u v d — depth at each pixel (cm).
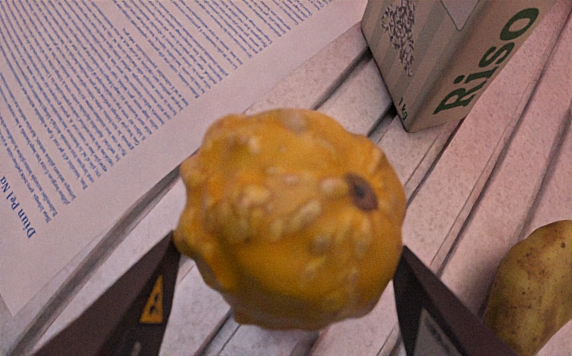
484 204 24.3
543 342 18.2
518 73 28.9
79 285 19.5
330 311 7.8
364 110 24.9
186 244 8.7
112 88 22.1
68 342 6.4
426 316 9.1
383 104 25.3
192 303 19.2
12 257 18.1
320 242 7.3
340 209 7.6
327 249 7.3
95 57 22.6
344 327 20.2
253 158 7.8
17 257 18.1
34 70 21.6
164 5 24.8
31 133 20.3
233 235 7.5
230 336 19.2
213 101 23.0
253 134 8.0
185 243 8.7
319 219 7.3
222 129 9.1
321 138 8.2
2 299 17.3
